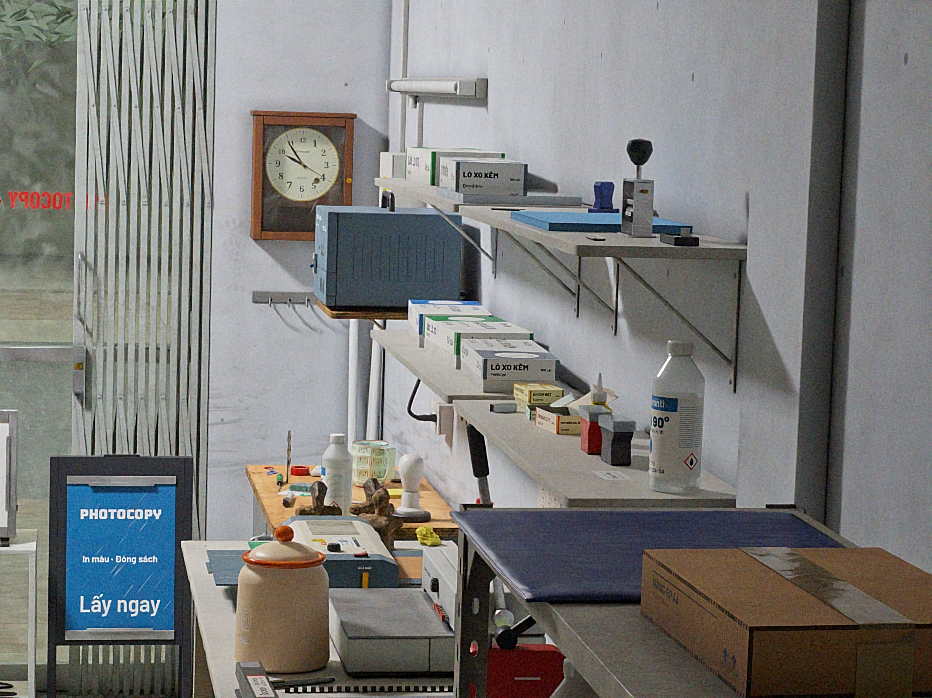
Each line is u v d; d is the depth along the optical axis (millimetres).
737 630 1878
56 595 6471
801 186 2781
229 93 6691
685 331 3455
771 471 2885
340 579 4418
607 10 3992
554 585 2236
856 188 2707
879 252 2627
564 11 4345
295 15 6697
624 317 3839
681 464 3112
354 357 6799
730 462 3210
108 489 6506
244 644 3995
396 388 6527
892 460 2576
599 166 4037
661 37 3621
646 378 3686
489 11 5136
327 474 5235
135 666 6827
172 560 6527
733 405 3199
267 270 6765
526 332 4461
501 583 3959
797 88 2801
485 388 4102
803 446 2785
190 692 6522
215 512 6819
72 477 6486
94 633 6478
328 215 5161
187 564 4865
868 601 1957
